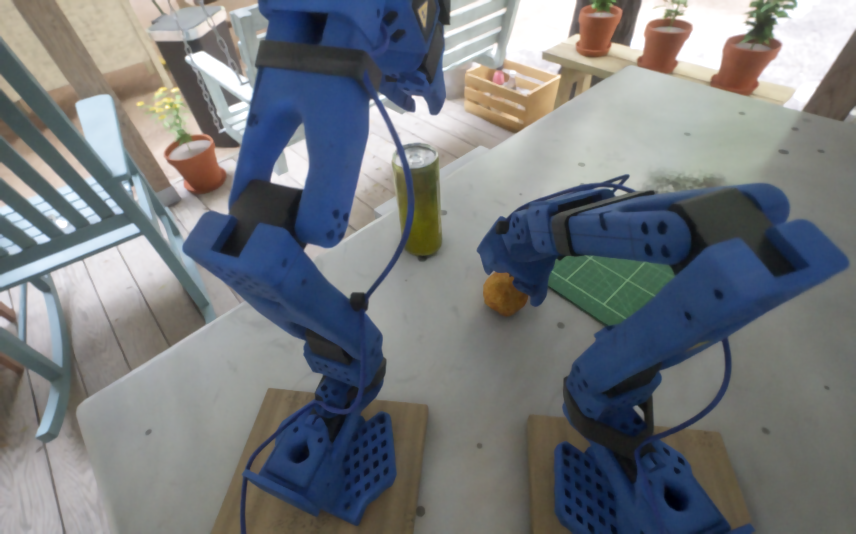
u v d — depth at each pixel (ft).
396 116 8.318
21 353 4.151
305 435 0.969
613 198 0.839
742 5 11.116
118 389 1.416
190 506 1.151
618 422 0.920
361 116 0.647
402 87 0.903
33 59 8.264
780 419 1.199
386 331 1.504
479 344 1.441
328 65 0.612
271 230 0.593
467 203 1.955
